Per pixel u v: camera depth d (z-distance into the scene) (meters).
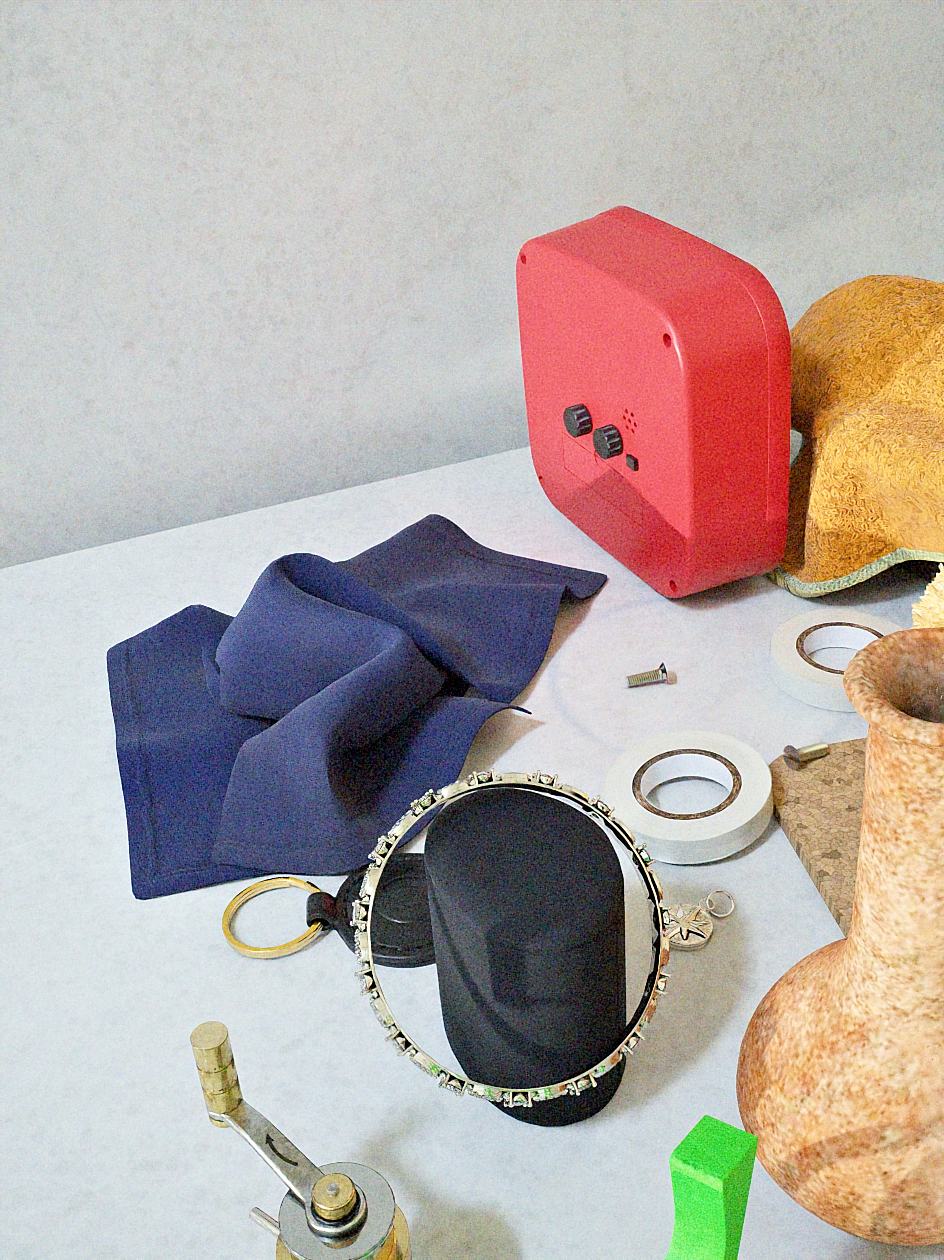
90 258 0.545
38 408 0.565
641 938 0.378
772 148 0.638
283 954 0.376
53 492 0.584
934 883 0.256
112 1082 0.346
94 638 0.510
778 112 0.630
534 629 0.488
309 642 0.440
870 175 0.665
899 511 0.471
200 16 0.519
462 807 0.330
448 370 0.628
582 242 0.495
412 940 0.375
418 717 0.445
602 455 0.499
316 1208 0.264
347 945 0.379
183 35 0.520
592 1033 0.315
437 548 0.538
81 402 0.571
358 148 0.565
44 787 0.441
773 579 0.519
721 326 0.447
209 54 0.526
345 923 0.381
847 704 0.453
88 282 0.549
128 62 0.517
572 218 0.616
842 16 0.620
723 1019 0.354
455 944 0.315
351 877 0.396
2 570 0.553
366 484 0.599
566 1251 0.304
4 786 0.442
